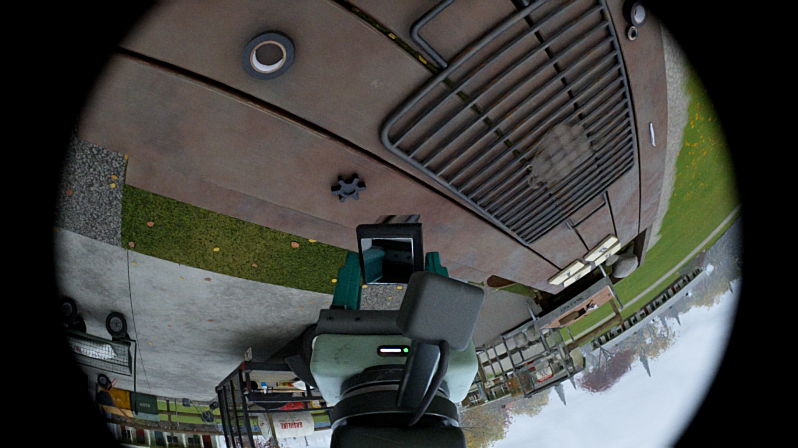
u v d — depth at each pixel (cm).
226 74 23.6
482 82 33.5
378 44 26.6
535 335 585.6
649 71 33.3
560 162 49.4
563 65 32.4
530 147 44.9
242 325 240.6
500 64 31.5
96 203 88.9
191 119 25.9
